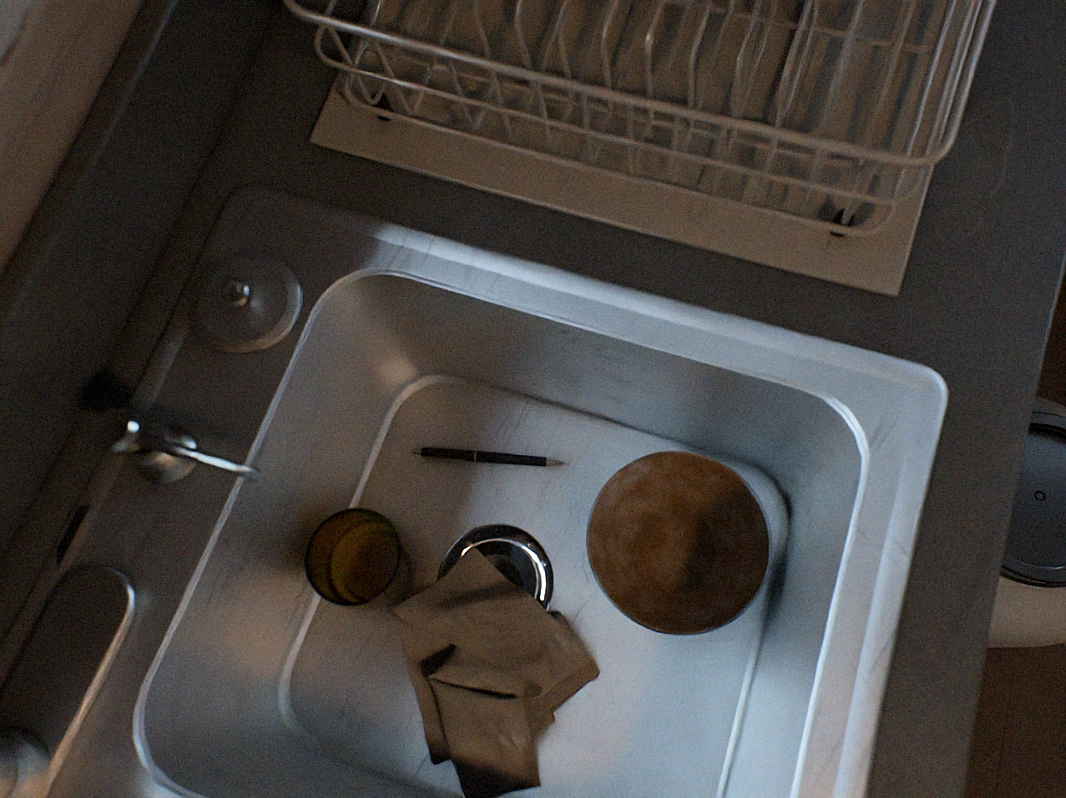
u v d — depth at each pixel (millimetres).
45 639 608
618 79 709
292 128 723
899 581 589
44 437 637
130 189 646
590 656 778
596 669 775
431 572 810
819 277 653
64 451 658
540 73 568
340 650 796
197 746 648
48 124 594
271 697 774
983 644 580
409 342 792
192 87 680
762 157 681
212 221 704
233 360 667
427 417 852
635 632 783
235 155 719
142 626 617
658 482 784
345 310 706
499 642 763
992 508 602
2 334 578
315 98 729
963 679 575
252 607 709
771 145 560
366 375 787
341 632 801
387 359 801
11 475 620
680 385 700
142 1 643
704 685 767
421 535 820
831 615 590
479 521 820
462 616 772
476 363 809
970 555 595
